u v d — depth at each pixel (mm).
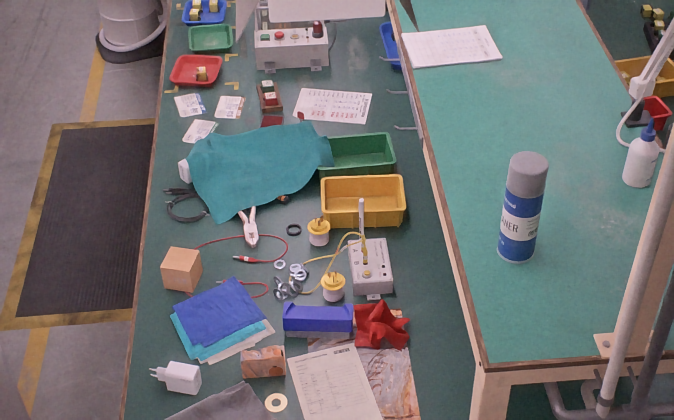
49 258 3161
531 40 2142
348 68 2699
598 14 2919
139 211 3342
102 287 3053
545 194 1721
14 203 3390
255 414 1767
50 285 3064
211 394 1805
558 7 2257
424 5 2274
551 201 1706
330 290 1961
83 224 3291
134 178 3488
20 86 3975
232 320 1928
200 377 1809
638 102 1830
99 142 3660
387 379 1827
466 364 1855
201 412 1762
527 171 1453
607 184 1742
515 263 1581
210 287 2026
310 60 2688
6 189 3451
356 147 2365
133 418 1765
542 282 1548
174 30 2872
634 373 1470
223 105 2556
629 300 1250
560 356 1427
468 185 1744
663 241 1263
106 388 2744
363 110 2531
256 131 2433
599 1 2982
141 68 4080
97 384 2755
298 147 2407
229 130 2470
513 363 1416
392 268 2065
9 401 2282
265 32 2708
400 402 1784
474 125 1890
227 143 2411
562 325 1475
